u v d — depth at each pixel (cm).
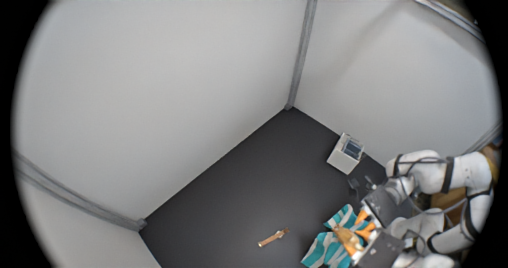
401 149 62.4
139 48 25.6
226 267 46.6
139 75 28.9
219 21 35.6
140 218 51.8
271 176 71.0
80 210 26.0
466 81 28.4
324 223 56.1
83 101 21.4
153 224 53.4
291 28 58.3
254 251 51.1
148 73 30.4
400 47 42.4
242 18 39.8
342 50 60.3
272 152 78.8
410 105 50.4
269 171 72.5
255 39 48.7
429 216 32.3
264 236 54.9
